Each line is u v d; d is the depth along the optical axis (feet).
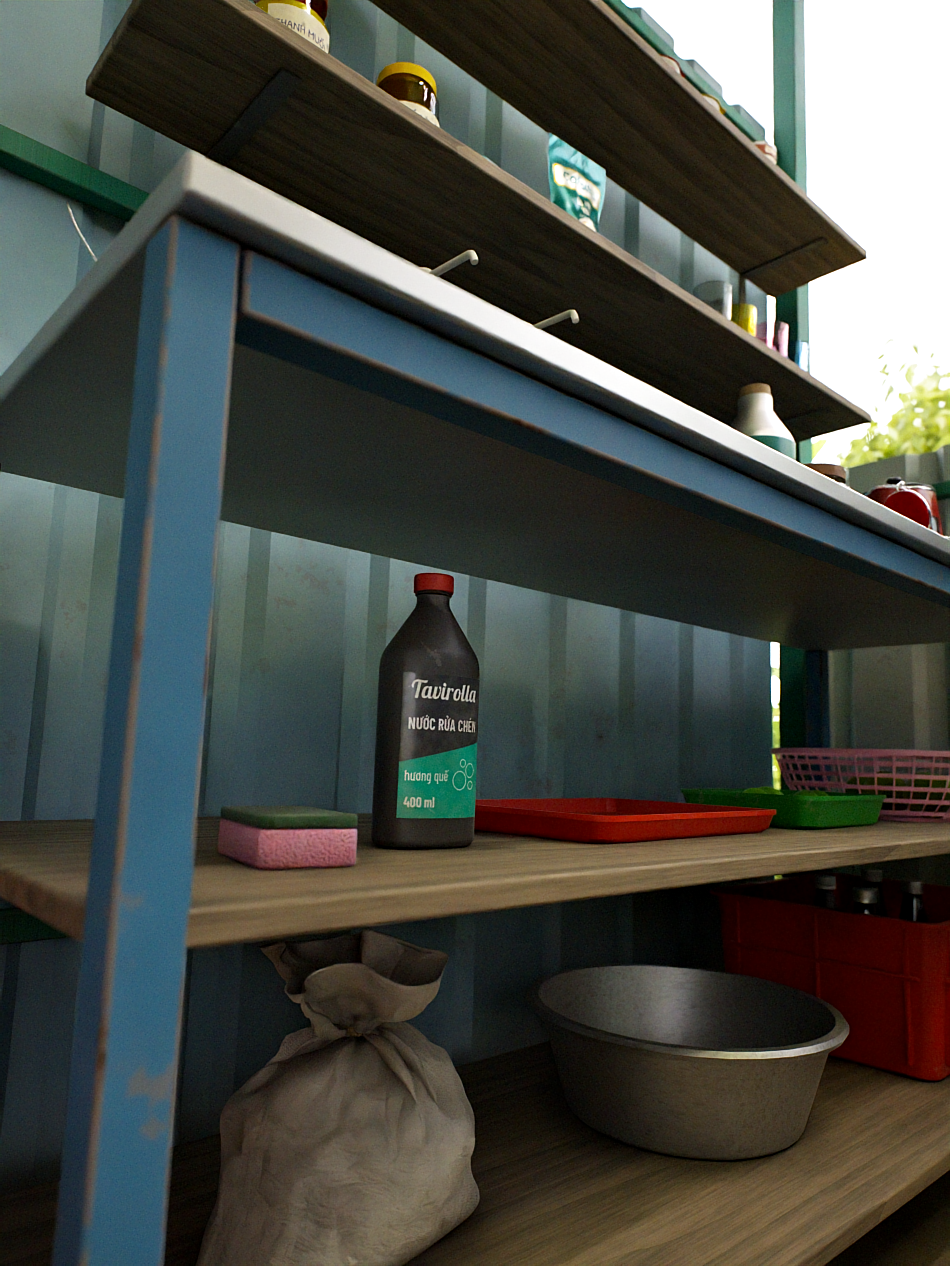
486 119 4.758
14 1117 2.862
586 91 4.520
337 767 3.759
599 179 4.474
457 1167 2.110
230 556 3.534
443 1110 2.183
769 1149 2.836
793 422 5.760
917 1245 3.198
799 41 6.783
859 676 6.007
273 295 1.410
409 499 2.731
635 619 5.206
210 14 2.741
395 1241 1.967
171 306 1.290
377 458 2.363
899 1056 3.658
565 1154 2.814
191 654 1.269
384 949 2.382
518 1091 3.331
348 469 2.463
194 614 1.277
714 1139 2.779
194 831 1.253
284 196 3.620
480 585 4.400
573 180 4.294
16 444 2.354
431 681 2.173
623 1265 2.207
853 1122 3.154
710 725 5.659
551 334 4.709
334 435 2.203
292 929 1.347
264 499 2.786
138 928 1.188
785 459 2.416
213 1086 3.308
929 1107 3.323
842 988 3.844
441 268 3.166
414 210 3.682
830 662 6.234
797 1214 2.490
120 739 1.218
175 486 1.272
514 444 1.904
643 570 3.620
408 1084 2.127
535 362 1.761
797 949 4.002
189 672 1.265
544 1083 3.423
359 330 1.522
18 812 2.873
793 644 5.621
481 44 4.247
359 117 3.158
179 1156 2.711
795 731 6.058
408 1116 2.088
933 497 4.775
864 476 6.145
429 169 3.423
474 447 2.254
